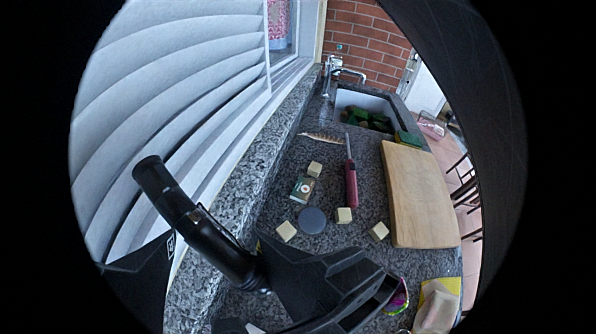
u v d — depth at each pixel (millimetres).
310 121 507
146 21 53
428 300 138
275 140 283
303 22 576
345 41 721
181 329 66
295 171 359
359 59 776
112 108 55
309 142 432
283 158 377
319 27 597
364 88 785
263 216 278
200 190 172
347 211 268
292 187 328
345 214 264
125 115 73
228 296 170
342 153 408
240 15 149
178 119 122
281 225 246
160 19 65
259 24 208
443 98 2095
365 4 527
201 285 114
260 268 81
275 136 291
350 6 560
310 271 53
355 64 807
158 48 78
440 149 1840
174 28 78
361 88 780
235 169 231
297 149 410
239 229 181
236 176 222
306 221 270
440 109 2270
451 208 260
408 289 172
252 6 167
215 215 176
